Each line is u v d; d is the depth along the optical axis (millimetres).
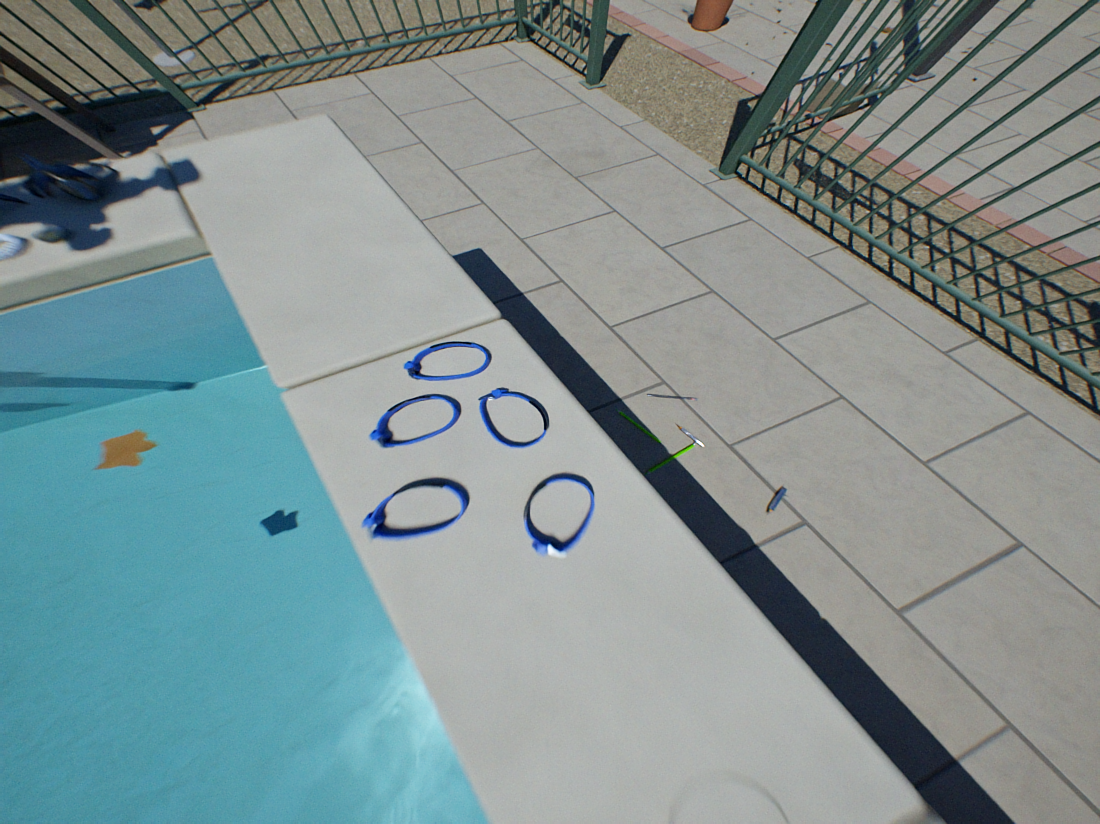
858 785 172
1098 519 678
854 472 719
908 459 730
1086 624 608
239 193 355
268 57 1430
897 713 561
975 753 541
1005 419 764
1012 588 631
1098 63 1355
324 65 1401
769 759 176
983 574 640
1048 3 1563
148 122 1247
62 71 1399
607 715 184
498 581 210
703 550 217
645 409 780
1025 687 573
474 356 274
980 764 536
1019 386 795
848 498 698
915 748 543
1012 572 641
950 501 695
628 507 227
